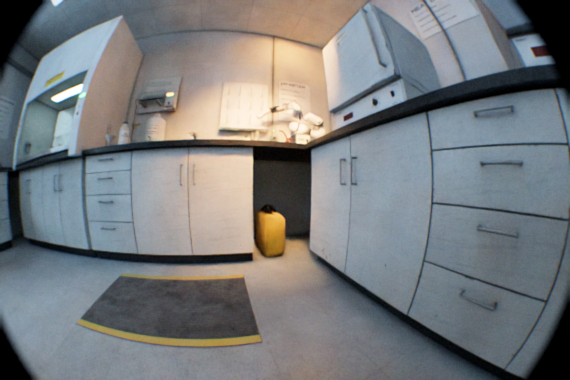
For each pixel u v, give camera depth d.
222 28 1.564
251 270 1.177
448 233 0.374
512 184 0.167
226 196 1.182
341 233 0.946
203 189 1.132
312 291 0.911
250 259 1.342
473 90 0.214
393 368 0.322
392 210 0.611
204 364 0.390
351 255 0.853
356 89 0.710
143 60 1.350
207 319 0.634
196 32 1.509
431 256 0.427
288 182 2.027
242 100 1.772
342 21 1.411
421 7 0.515
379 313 0.642
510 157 0.165
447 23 0.410
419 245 0.480
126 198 0.958
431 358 0.288
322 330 0.595
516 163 0.139
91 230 0.852
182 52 1.506
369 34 0.486
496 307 0.151
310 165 2.095
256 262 1.315
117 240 0.941
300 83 1.987
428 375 0.225
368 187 0.744
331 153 1.025
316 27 1.598
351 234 0.862
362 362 0.391
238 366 0.407
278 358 0.456
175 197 1.077
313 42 1.920
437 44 0.592
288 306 0.780
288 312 0.732
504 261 0.172
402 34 0.510
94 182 0.851
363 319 0.625
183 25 1.334
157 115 1.390
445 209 0.390
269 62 1.846
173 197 1.072
